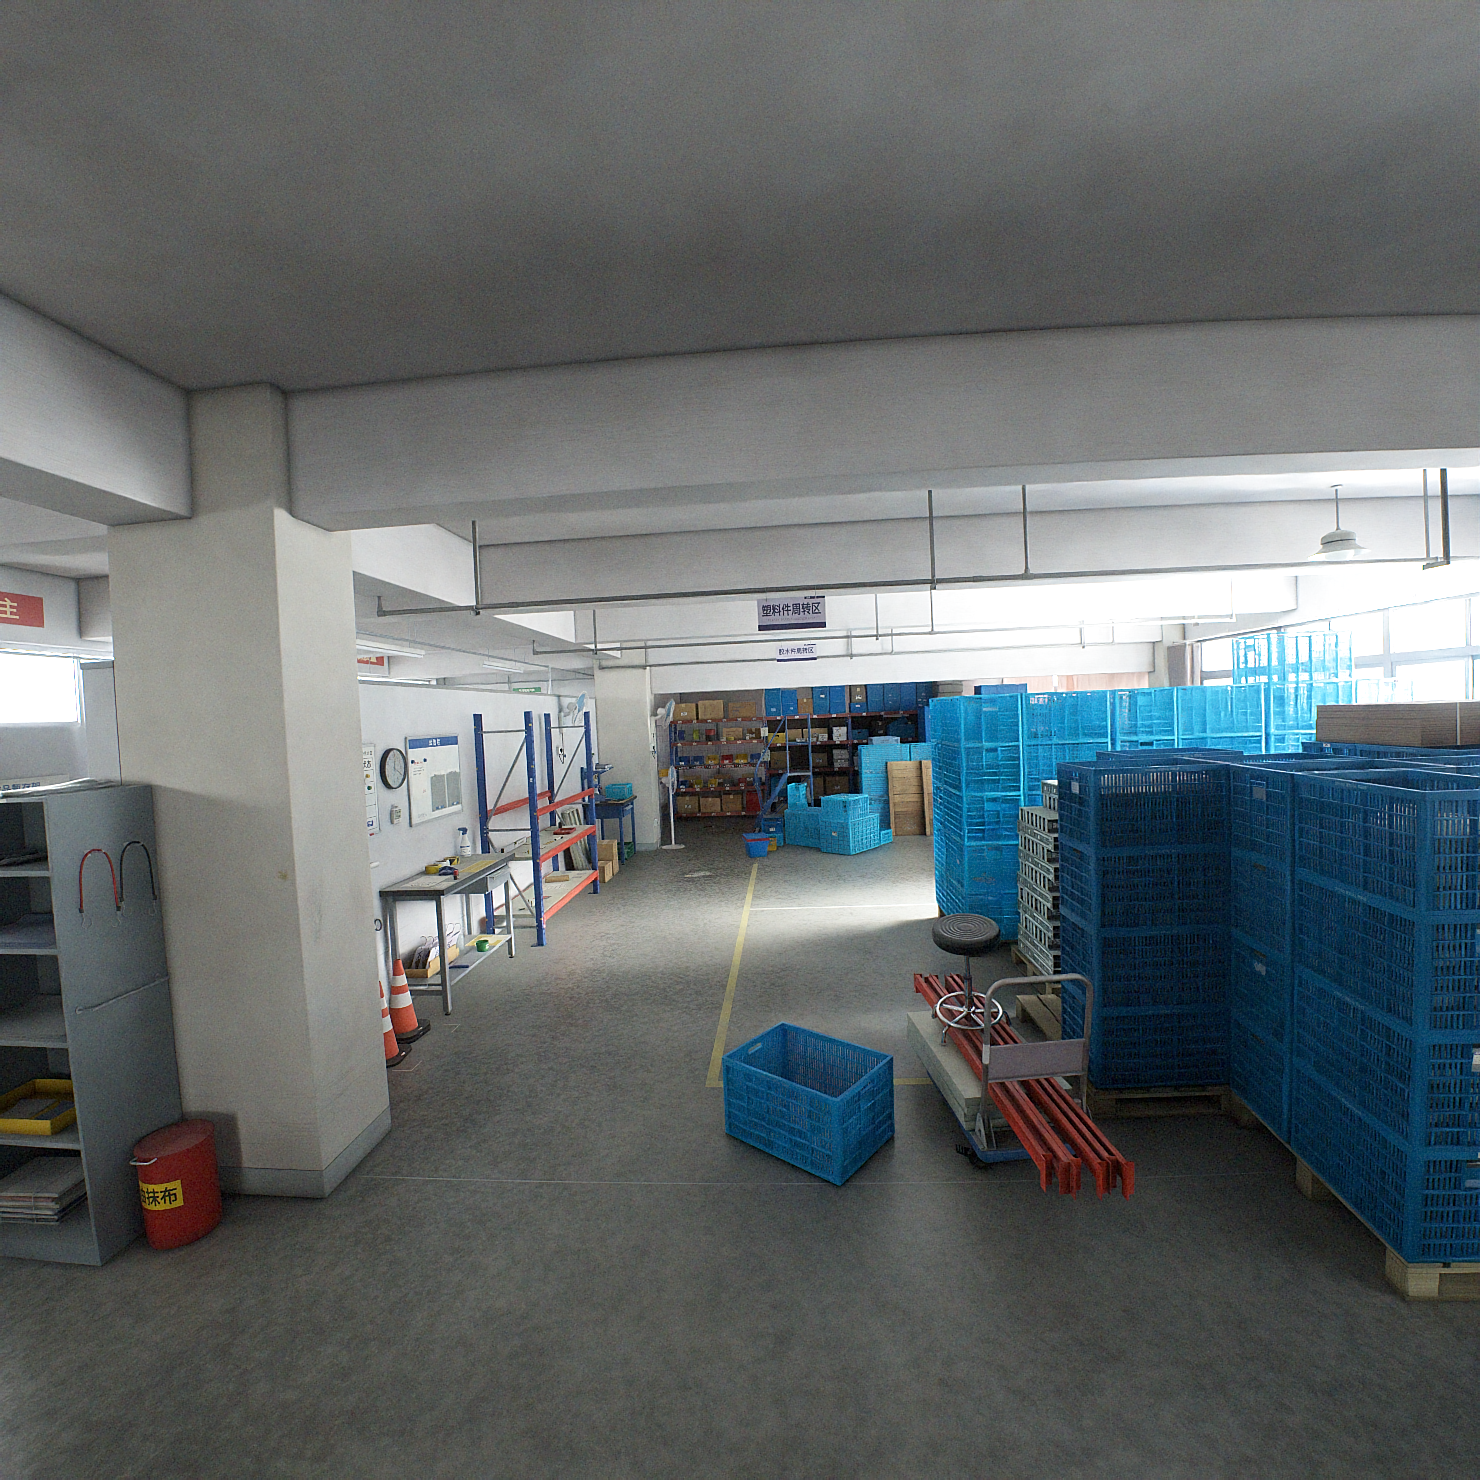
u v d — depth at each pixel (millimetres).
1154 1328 1993
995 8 1299
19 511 2833
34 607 5181
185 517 2656
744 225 1919
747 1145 3034
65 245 1786
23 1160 2665
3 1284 2262
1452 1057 1946
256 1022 2737
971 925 3250
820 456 2600
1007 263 2128
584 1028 4286
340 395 2717
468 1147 3086
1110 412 2522
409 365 2584
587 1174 2874
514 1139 3140
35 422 2063
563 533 5073
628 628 7712
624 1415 1821
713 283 2184
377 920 4484
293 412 2732
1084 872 3181
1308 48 1373
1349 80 1448
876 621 7085
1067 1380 1852
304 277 2024
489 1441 1753
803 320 2421
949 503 4735
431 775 5232
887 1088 3018
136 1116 2564
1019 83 1475
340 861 2981
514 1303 2213
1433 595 5432
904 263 2117
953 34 1355
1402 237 1991
